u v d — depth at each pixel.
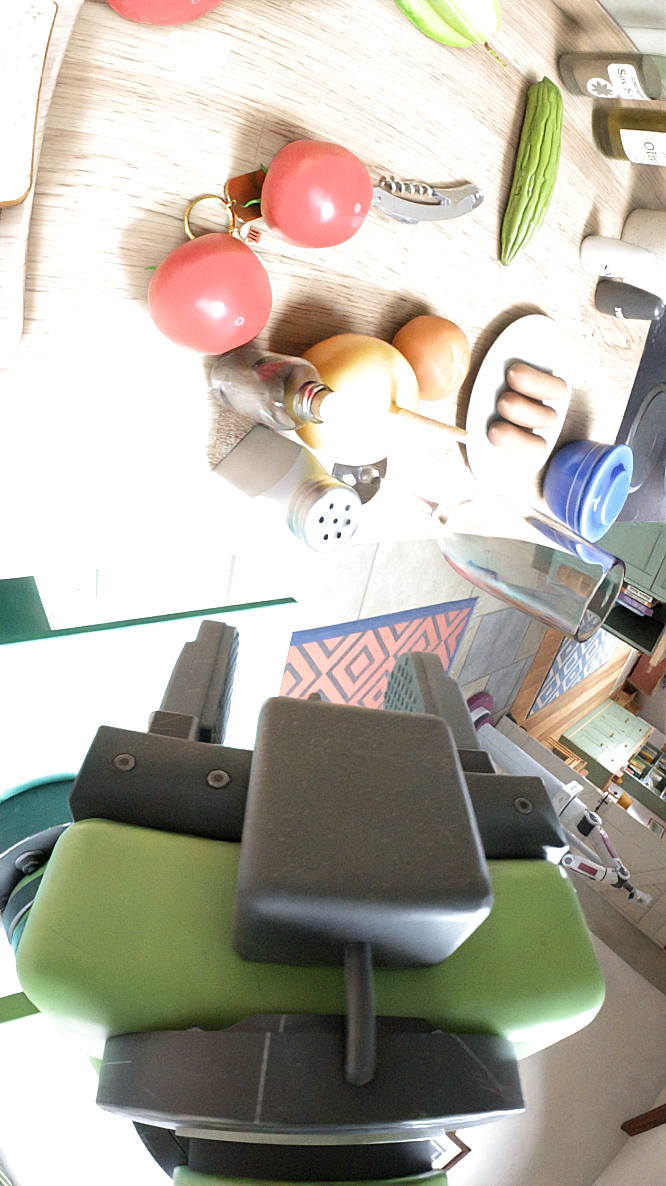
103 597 1.294
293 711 0.076
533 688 3.922
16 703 0.317
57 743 0.354
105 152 0.183
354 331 0.330
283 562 1.636
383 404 0.280
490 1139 1.326
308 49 0.198
